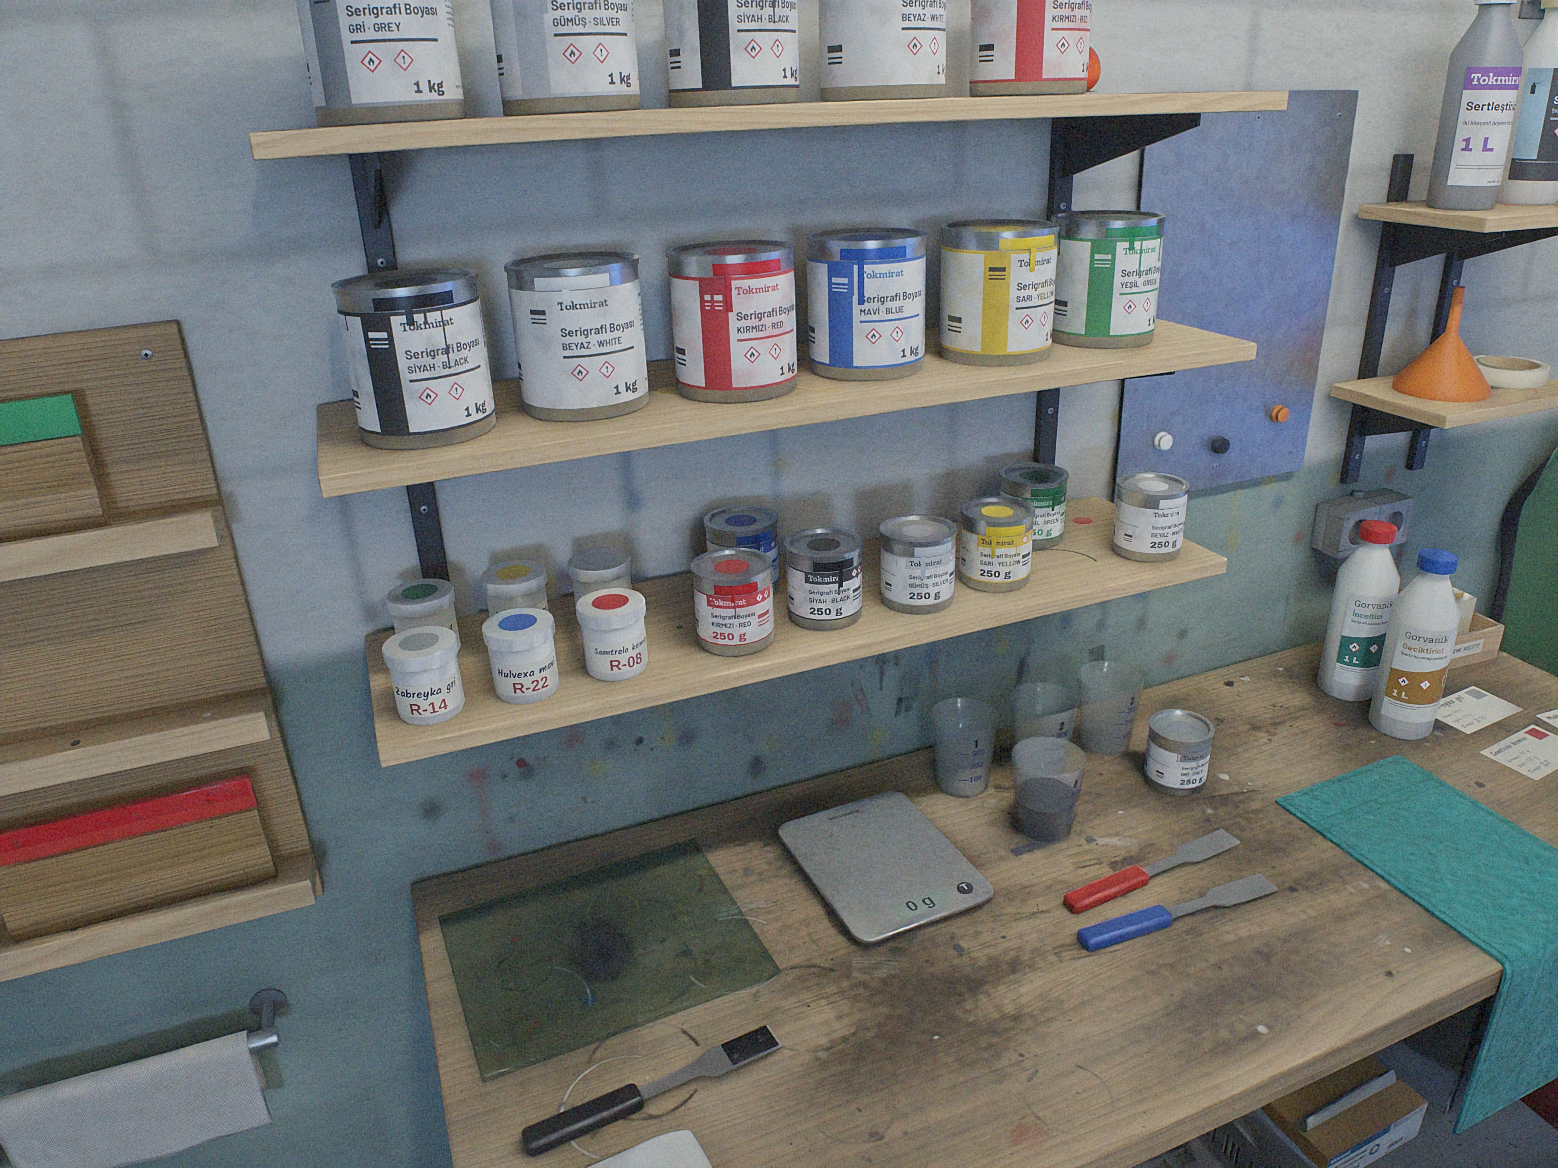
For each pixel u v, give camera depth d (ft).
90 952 3.352
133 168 2.886
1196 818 4.181
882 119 2.800
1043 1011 3.329
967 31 3.637
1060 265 3.536
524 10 2.565
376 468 2.643
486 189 3.254
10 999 3.603
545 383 2.920
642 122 2.578
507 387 3.352
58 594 3.156
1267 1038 3.187
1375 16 4.247
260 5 2.859
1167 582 3.810
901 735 4.681
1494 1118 5.395
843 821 4.166
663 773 4.285
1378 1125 5.139
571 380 2.898
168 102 2.861
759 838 4.181
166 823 3.427
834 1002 3.402
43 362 2.925
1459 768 4.400
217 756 3.521
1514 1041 3.587
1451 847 3.922
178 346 3.042
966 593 3.696
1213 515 4.911
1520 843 3.920
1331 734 4.679
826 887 3.819
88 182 2.857
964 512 3.670
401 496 3.498
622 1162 2.843
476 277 2.783
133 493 3.137
